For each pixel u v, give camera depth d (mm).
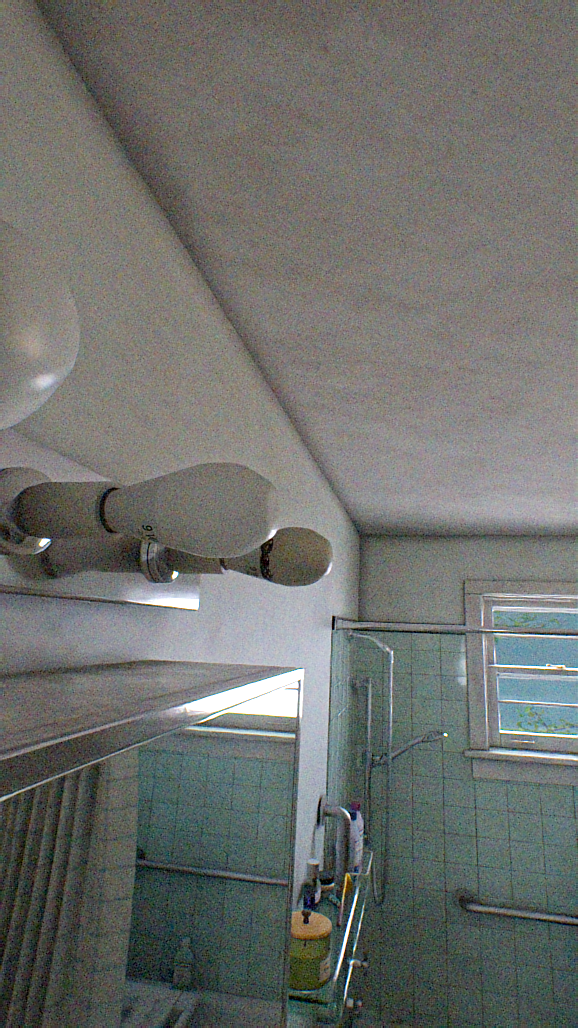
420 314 753
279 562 448
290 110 464
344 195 552
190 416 648
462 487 1627
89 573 388
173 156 514
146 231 547
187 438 639
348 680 1992
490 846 2053
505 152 496
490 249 621
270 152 505
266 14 392
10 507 296
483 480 1546
